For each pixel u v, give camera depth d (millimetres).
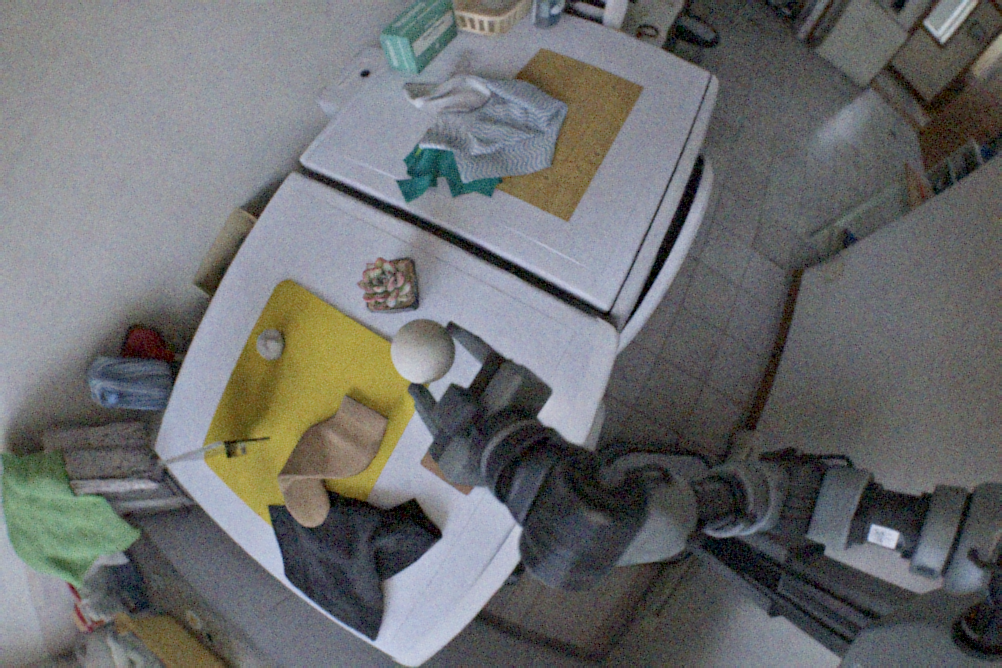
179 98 394
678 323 1520
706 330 1509
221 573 710
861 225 1572
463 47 678
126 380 476
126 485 440
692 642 892
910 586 315
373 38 723
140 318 532
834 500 256
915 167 1656
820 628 340
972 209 409
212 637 506
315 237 599
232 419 544
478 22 692
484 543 503
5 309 197
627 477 219
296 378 552
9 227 170
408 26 566
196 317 696
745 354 1482
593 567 191
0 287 178
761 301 1521
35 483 231
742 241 1575
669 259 691
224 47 409
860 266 1004
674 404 1461
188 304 656
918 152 1688
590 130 620
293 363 556
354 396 543
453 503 514
